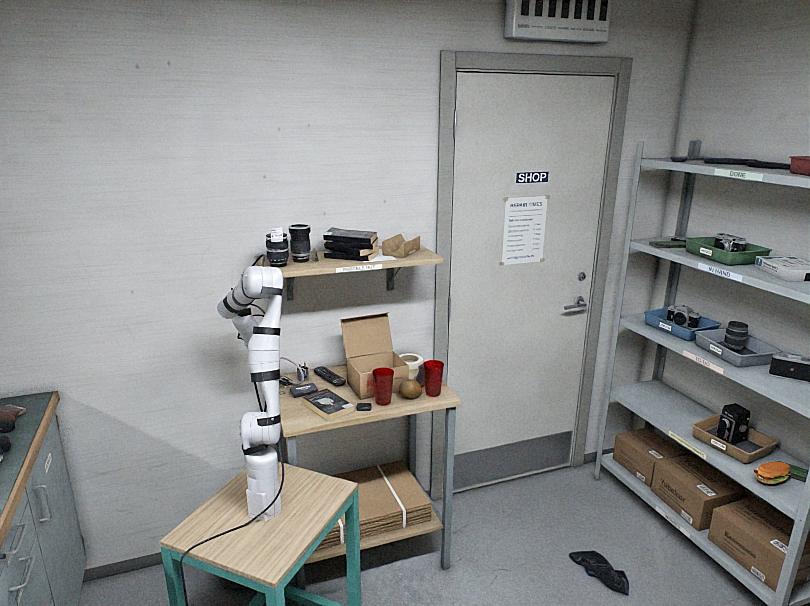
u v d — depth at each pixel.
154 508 2.380
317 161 2.179
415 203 2.368
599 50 2.446
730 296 2.538
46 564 1.812
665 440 2.908
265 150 2.102
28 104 1.815
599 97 2.515
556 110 2.462
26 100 1.810
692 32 2.572
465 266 2.541
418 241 2.291
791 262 2.116
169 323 2.172
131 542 2.391
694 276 2.709
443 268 2.491
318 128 2.143
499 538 2.627
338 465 2.628
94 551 2.346
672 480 2.607
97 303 2.063
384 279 2.424
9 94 1.790
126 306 2.100
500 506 2.837
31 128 1.836
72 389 2.123
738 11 2.355
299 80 2.070
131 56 1.871
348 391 2.241
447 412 2.212
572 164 2.571
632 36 2.480
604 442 3.188
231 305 1.861
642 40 2.503
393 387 2.224
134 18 1.842
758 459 2.317
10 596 1.488
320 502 1.812
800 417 2.296
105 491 2.285
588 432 3.121
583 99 2.491
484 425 2.854
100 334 2.099
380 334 2.336
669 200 2.799
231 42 1.958
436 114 2.284
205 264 2.152
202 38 1.925
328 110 2.136
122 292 2.081
